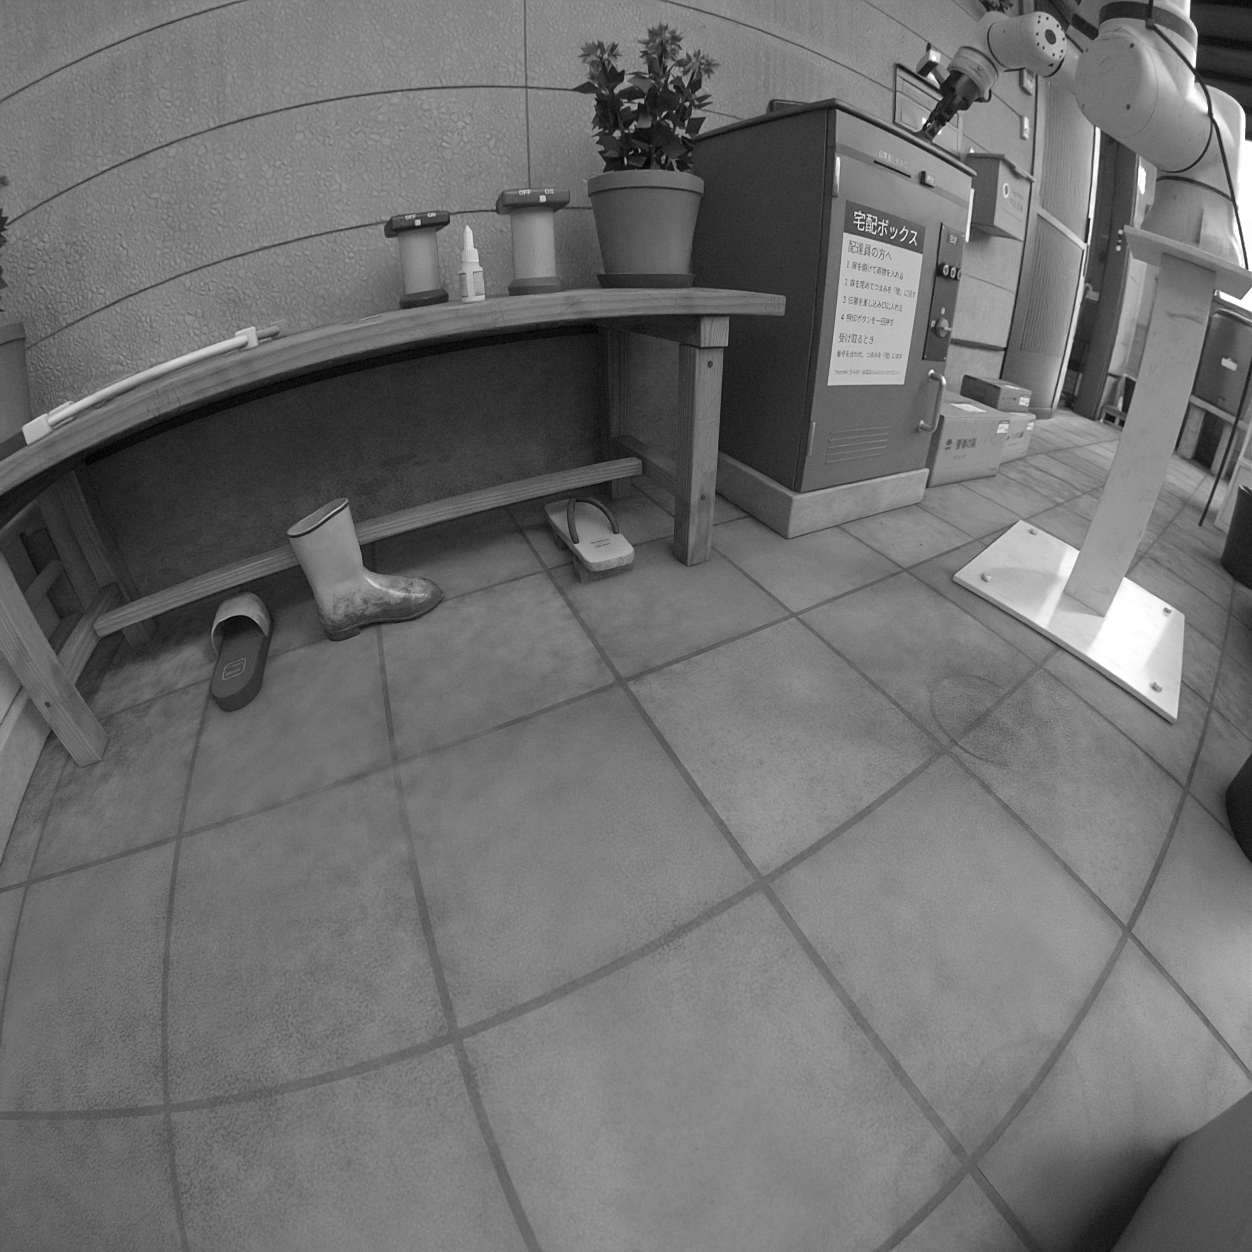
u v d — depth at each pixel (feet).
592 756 1.813
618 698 2.043
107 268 1.463
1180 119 0.769
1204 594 2.707
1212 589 2.784
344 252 2.181
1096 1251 0.390
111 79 0.866
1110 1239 0.396
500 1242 0.672
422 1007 1.109
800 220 2.204
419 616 2.460
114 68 0.836
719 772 1.749
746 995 1.155
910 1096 0.891
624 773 1.754
